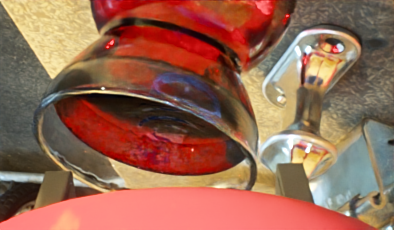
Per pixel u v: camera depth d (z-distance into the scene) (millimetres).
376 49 235
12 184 2262
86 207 74
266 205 74
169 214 70
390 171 297
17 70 1955
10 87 2043
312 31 231
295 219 72
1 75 1997
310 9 226
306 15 229
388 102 259
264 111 282
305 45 237
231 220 69
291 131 221
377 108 264
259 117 287
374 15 222
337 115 274
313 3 223
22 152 2401
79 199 77
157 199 73
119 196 75
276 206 74
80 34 265
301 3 225
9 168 2540
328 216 75
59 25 263
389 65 241
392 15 220
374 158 291
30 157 2421
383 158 290
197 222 68
